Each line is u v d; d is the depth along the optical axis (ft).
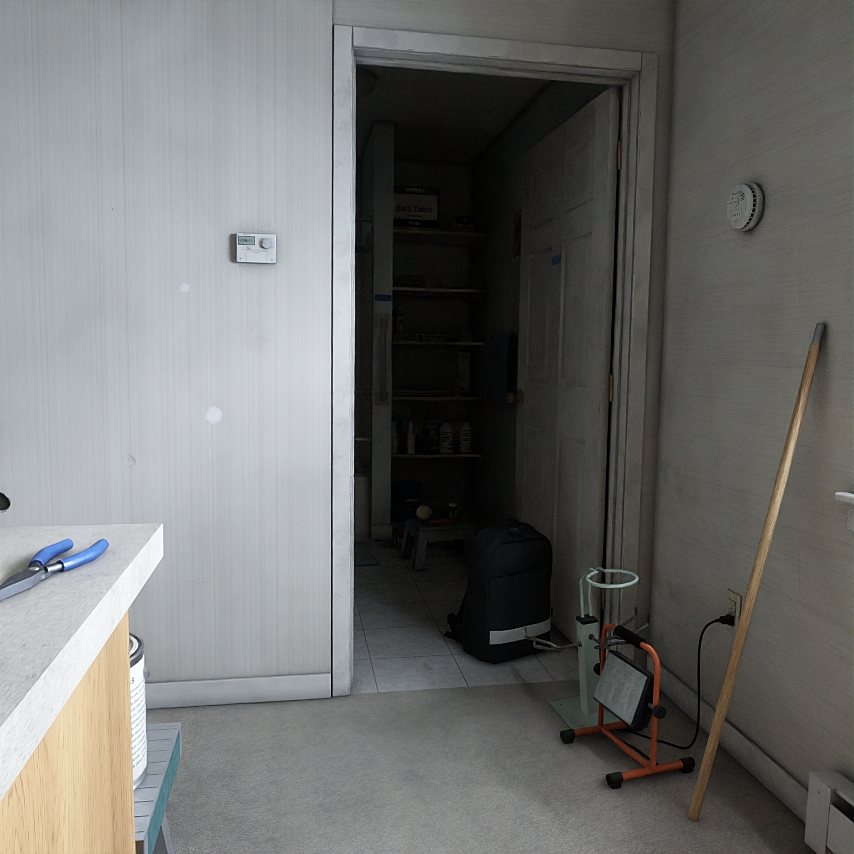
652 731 6.465
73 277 7.184
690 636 7.727
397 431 16.413
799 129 6.013
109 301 7.260
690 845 5.633
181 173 7.260
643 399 8.309
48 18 6.928
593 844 5.635
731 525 6.992
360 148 16.026
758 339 6.572
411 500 16.347
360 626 10.125
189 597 7.666
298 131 7.408
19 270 7.096
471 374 17.482
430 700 7.976
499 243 15.023
